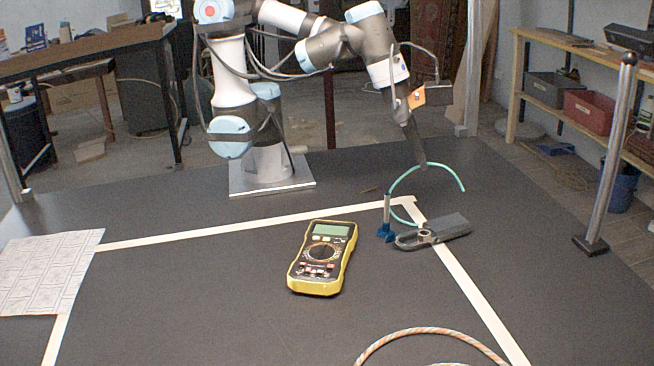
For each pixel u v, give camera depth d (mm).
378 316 624
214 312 648
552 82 2739
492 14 2889
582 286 628
